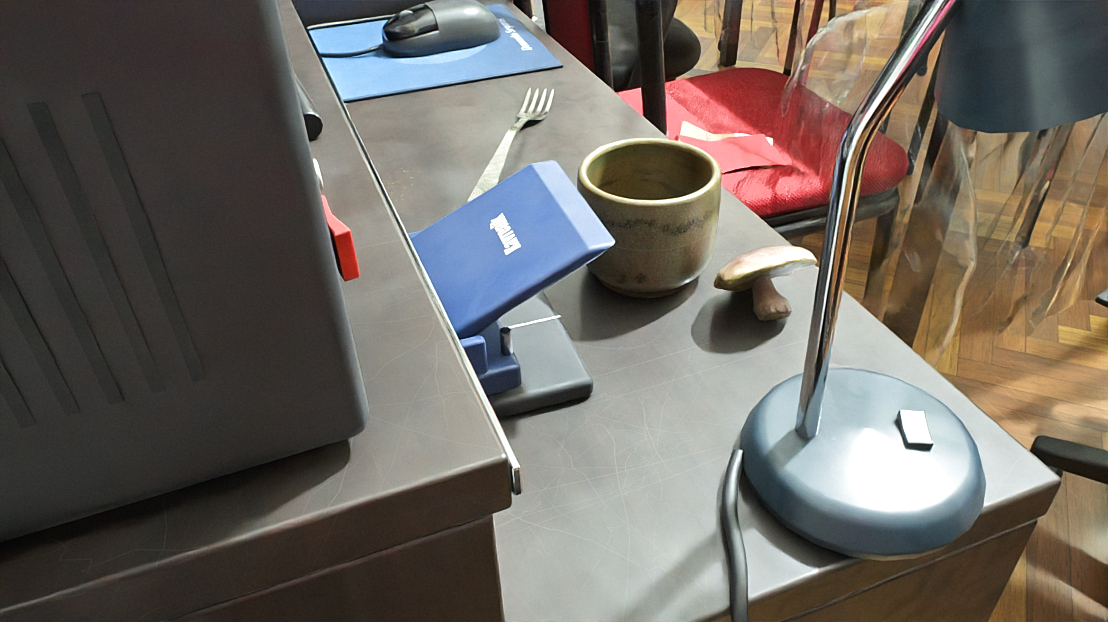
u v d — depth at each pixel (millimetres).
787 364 435
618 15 1573
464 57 781
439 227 440
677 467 382
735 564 330
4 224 161
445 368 258
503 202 430
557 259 381
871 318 463
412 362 261
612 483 376
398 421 240
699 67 2628
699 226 452
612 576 338
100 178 163
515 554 347
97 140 159
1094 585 1143
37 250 165
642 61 840
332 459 230
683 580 335
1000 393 1442
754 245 524
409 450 231
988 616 429
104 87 154
